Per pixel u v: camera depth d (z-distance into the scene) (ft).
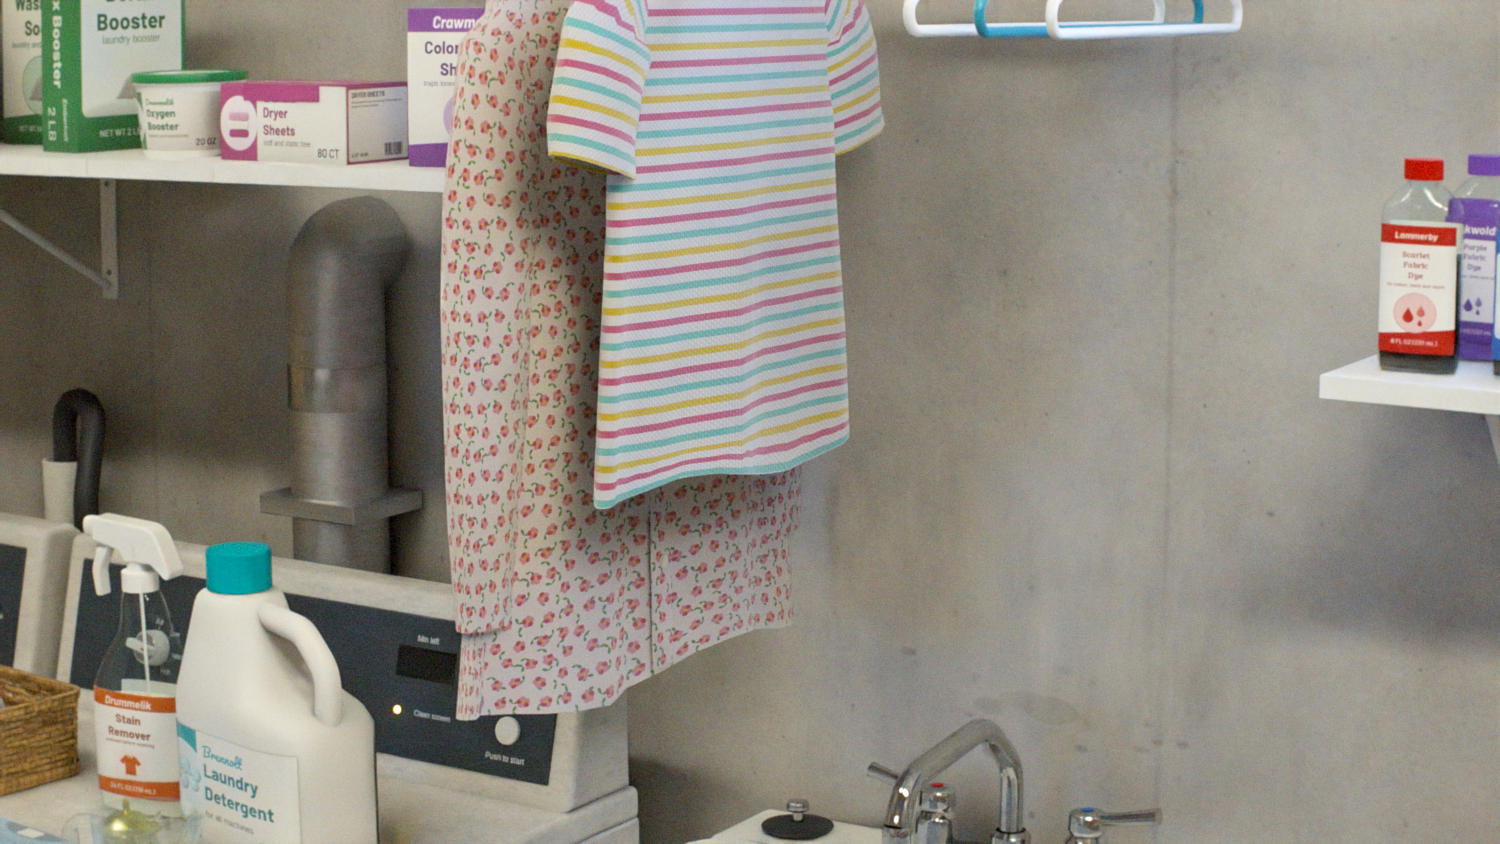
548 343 7.138
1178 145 7.741
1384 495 7.555
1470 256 7.038
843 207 8.354
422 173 7.821
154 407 10.025
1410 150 7.370
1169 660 7.984
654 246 7.009
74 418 10.079
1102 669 8.106
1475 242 7.024
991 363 8.162
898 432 8.364
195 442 9.936
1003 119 8.024
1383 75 7.380
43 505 10.429
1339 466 7.616
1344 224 7.506
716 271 7.218
